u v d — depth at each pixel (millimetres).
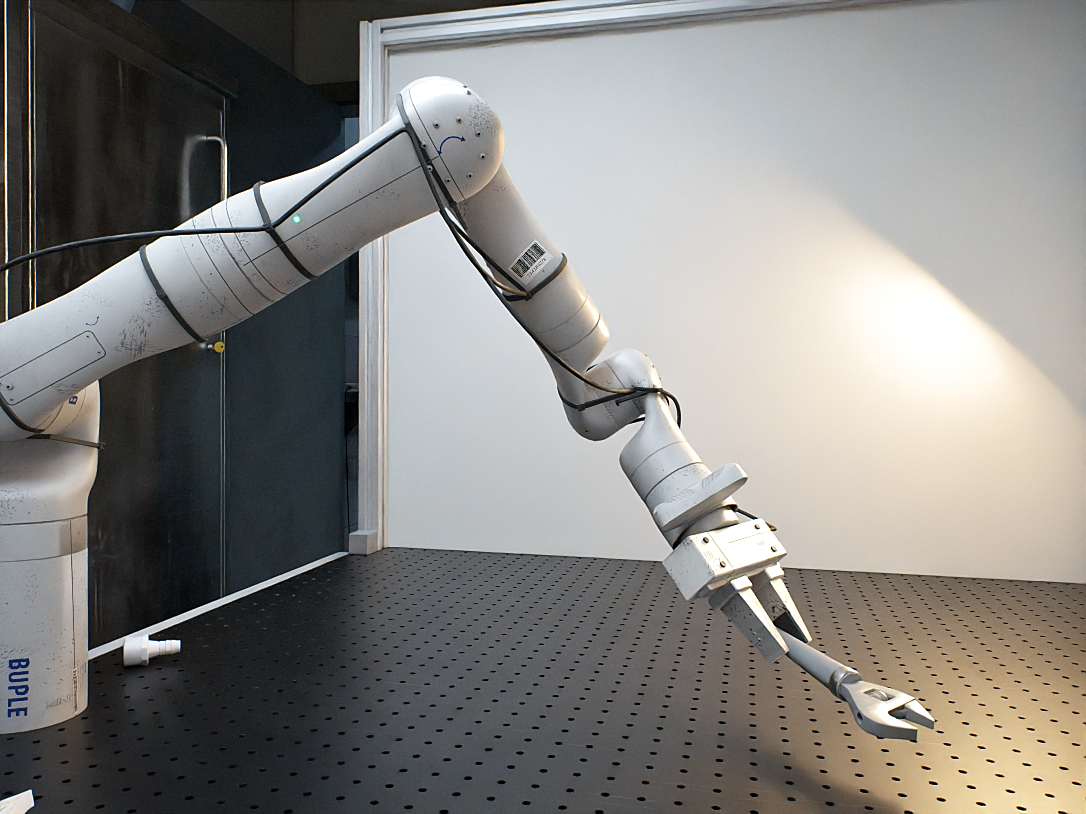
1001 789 606
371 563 1377
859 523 1333
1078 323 1256
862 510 1331
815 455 1347
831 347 1339
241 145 2338
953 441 1299
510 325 1463
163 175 1622
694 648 933
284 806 576
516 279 782
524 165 1453
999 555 1286
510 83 1457
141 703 762
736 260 1372
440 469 1497
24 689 697
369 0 2854
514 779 617
